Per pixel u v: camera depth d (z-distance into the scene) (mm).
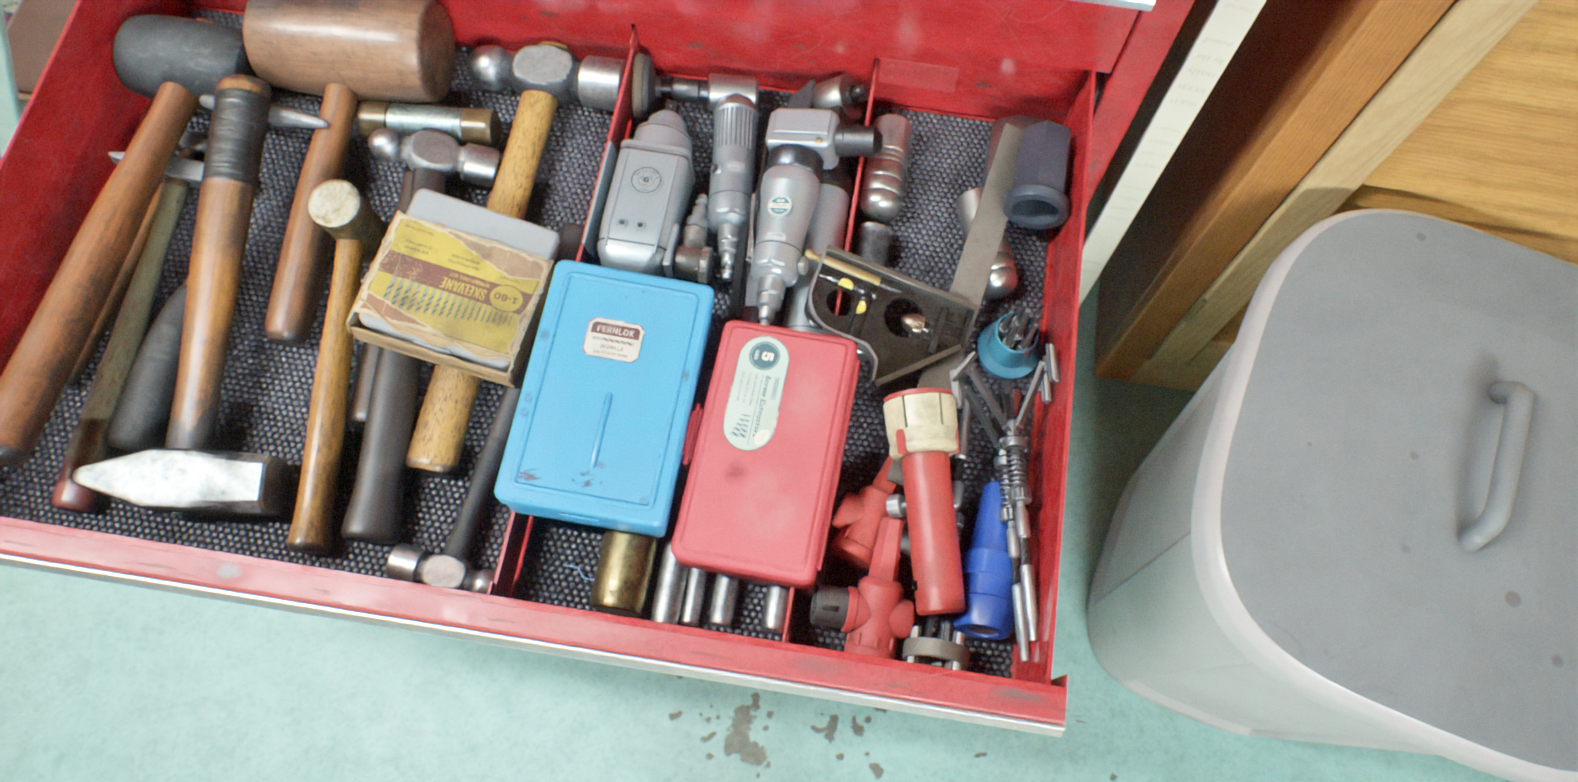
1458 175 833
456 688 1158
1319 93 760
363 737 1139
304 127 812
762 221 773
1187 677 974
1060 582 1211
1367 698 690
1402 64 723
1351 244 802
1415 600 709
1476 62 702
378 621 637
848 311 793
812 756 1141
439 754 1134
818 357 722
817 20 770
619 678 1165
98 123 821
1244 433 749
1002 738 1151
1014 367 796
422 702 1152
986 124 880
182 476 717
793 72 865
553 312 717
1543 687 692
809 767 1137
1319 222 820
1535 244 897
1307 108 777
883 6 745
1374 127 779
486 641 636
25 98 1142
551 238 778
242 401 785
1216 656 826
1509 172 814
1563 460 744
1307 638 701
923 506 701
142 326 783
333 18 798
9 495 756
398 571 720
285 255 787
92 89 810
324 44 801
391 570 720
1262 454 743
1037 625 680
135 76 815
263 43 806
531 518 761
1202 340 1151
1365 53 716
